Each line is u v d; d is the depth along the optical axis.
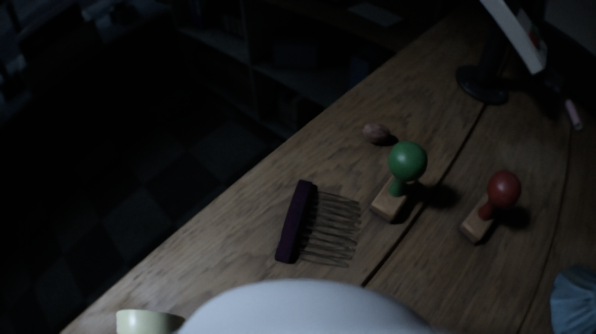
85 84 1.396
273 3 0.939
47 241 1.243
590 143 0.320
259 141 1.612
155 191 1.441
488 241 0.251
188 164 1.537
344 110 0.363
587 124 0.346
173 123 1.727
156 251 0.261
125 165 1.549
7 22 4.860
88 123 1.535
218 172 1.500
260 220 0.280
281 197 0.294
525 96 0.383
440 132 0.338
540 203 0.269
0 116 1.067
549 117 0.355
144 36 1.538
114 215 1.356
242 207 0.289
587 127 0.342
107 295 0.230
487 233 0.256
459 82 0.392
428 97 0.376
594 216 0.245
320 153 0.325
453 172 0.303
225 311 0.062
